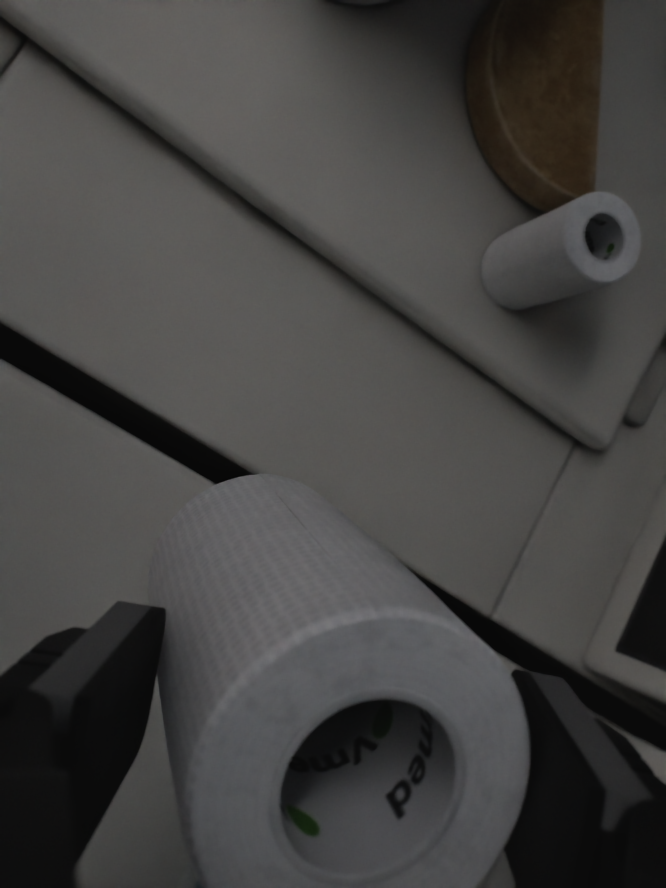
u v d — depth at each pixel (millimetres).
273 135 406
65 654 96
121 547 392
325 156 416
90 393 466
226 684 93
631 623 474
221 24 399
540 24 432
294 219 410
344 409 437
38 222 384
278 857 96
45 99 387
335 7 421
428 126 438
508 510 472
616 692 495
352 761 120
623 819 85
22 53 385
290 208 409
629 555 500
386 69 430
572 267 381
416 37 437
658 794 96
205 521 143
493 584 466
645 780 99
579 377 469
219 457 436
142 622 111
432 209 438
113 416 517
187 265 408
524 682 114
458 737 100
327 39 419
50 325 384
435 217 438
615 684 478
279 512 135
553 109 432
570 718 103
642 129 490
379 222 426
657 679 449
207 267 412
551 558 481
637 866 70
